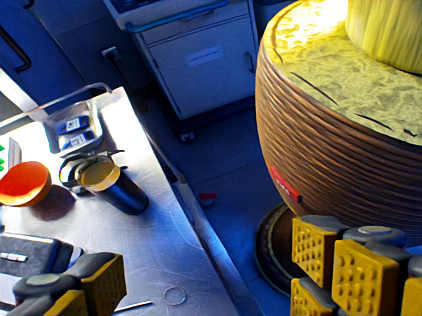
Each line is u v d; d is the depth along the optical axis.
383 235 0.064
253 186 1.444
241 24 1.164
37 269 0.400
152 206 0.519
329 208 0.323
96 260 0.086
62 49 1.481
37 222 0.540
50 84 0.979
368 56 0.243
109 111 0.694
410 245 0.349
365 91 0.224
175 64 1.234
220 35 1.180
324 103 0.228
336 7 0.305
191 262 0.447
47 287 0.064
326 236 0.073
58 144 0.653
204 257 0.448
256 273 1.192
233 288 0.938
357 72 0.236
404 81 0.219
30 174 0.592
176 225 0.489
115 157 0.603
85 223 0.521
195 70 1.299
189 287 0.423
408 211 0.248
